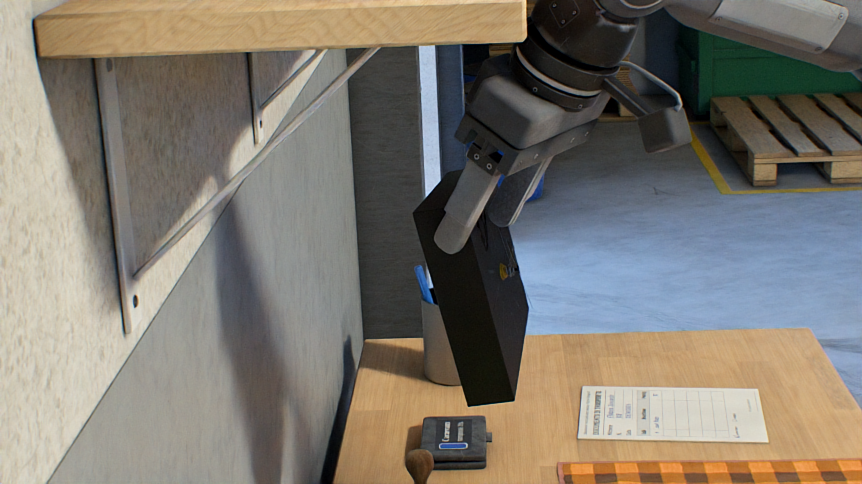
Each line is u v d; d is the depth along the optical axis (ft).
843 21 3.023
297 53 4.817
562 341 6.068
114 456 2.386
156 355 2.700
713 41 23.100
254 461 3.730
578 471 4.867
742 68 23.216
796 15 2.966
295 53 4.768
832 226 17.484
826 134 20.210
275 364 4.126
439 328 5.593
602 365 5.789
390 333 6.789
